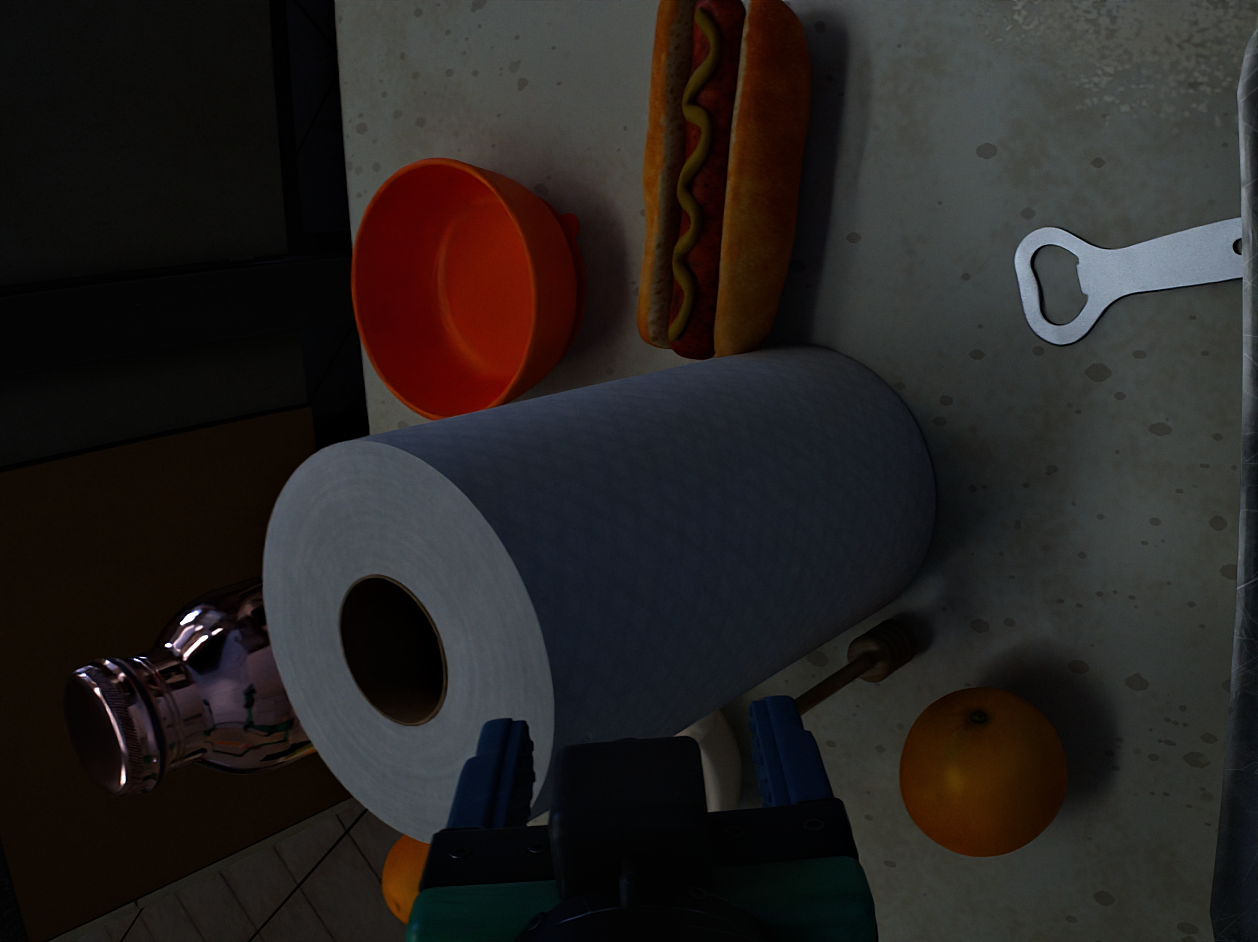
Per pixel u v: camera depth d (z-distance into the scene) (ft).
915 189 1.513
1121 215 1.362
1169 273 1.336
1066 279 1.421
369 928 8.204
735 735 1.893
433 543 1.068
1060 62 1.361
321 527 1.166
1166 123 1.303
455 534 1.048
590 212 1.839
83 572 5.173
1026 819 1.420
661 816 0.631
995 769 1.407
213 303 5.451
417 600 1.097
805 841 0.693
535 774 1.055
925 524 1.575
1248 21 1.217
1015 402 1.497
